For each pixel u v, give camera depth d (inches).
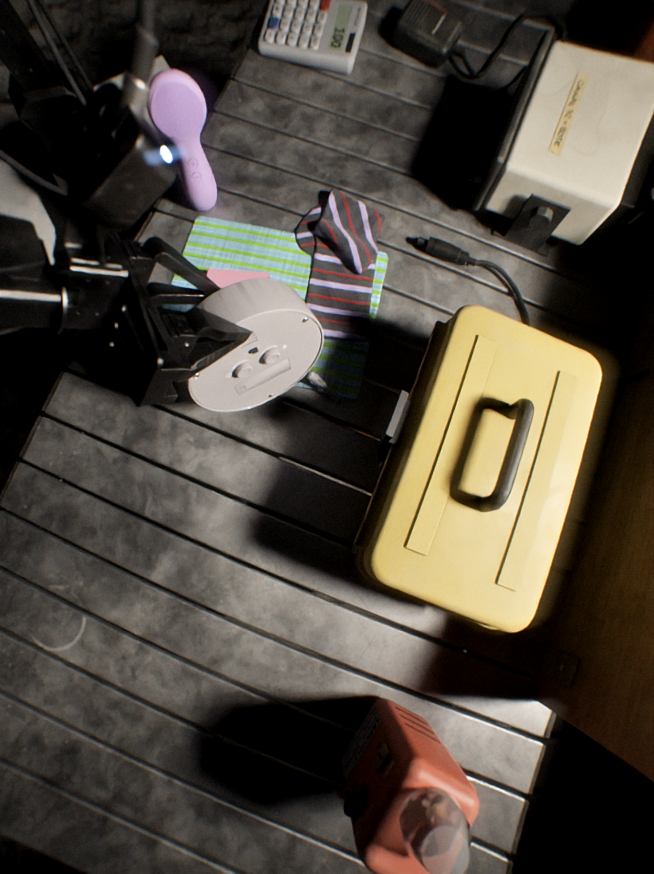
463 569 13.64
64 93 19.12
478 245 20.47
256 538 18.08
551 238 20.46
